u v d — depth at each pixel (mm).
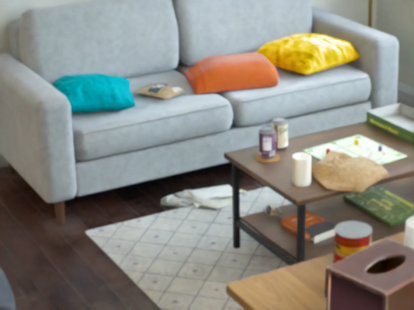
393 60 5164
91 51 4966
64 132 4425
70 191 4530
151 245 4434
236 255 4332
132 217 4707
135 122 4591
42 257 4360
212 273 4192
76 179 4564
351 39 5266
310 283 2551
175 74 5194
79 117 4645
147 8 5084
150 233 4540
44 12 4862
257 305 2460
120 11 5022
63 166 4474
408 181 4619
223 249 4385
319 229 4130
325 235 4109
